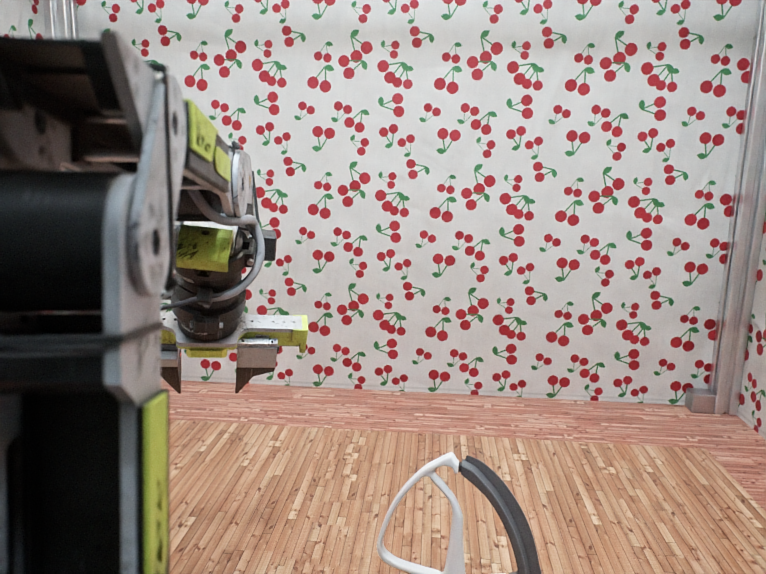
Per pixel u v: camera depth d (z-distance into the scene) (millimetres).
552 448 983
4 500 247
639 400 1181
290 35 1104
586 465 930
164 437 267
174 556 699
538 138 1103
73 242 223
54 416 271
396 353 1203
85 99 293
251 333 591
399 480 875
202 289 517
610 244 1129
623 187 1107
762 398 1047
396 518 782
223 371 1240
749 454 979
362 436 1012
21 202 224
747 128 1057
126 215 232
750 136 1041
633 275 1136
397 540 737
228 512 788
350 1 1084
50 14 1093
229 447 964
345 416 1092
